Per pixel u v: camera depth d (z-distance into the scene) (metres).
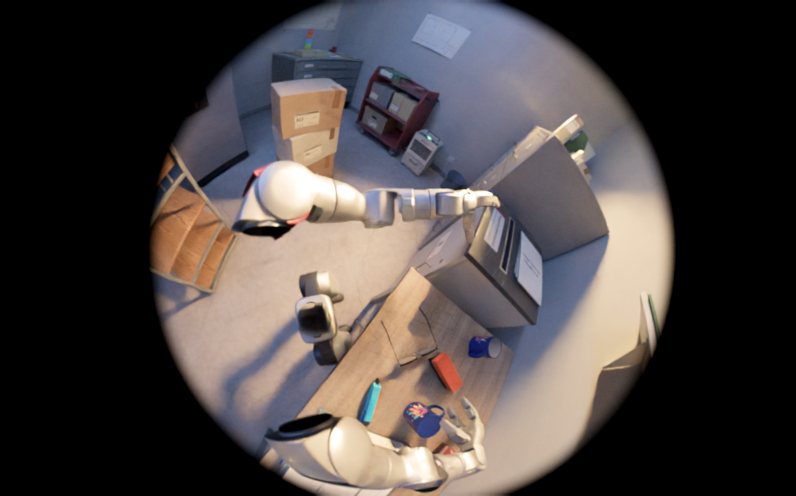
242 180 0.985
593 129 0.761
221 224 0.637
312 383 0.763
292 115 0.613
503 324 0.649
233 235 0.839
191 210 0.398
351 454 0.066
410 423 0.305
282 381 0.674
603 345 0.291
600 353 0.284
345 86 1.591
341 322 1.029
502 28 0.542
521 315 0.537
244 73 0.643
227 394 0.409
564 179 0.535
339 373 0.346
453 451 0.284
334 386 0.323
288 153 0.844
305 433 0.064
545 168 0.566
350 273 1.195
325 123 0.833
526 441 0.253
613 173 0.576
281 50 0.747
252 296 0.796
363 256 1.293
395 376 0.403
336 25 0.862
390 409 0.350
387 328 0.456
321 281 0.470
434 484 0.088
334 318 0.408
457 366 0.493
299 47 0.881
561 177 0.540
